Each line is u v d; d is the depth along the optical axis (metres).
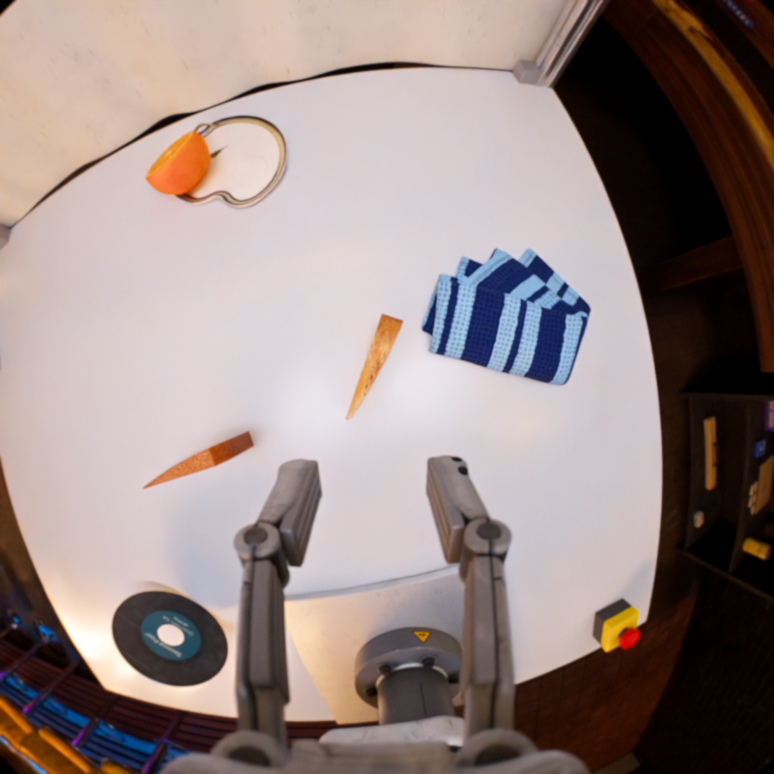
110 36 0.160
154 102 0.327
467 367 0.402
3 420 0.360
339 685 0.381
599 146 1.191
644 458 0.418
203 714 0.991
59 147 0.287
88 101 0.238
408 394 0.398
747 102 0.406
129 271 0.376
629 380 0.415
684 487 1.234
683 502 1.236
